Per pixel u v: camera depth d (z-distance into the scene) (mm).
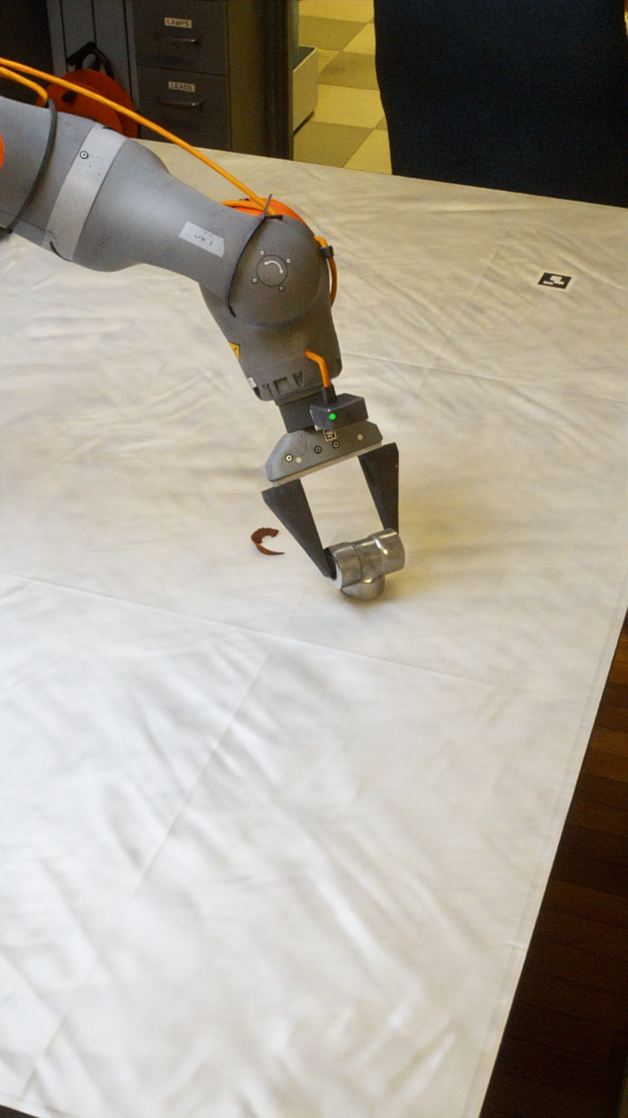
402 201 2379
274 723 1446
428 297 2127
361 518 1709
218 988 1206
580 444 1830
